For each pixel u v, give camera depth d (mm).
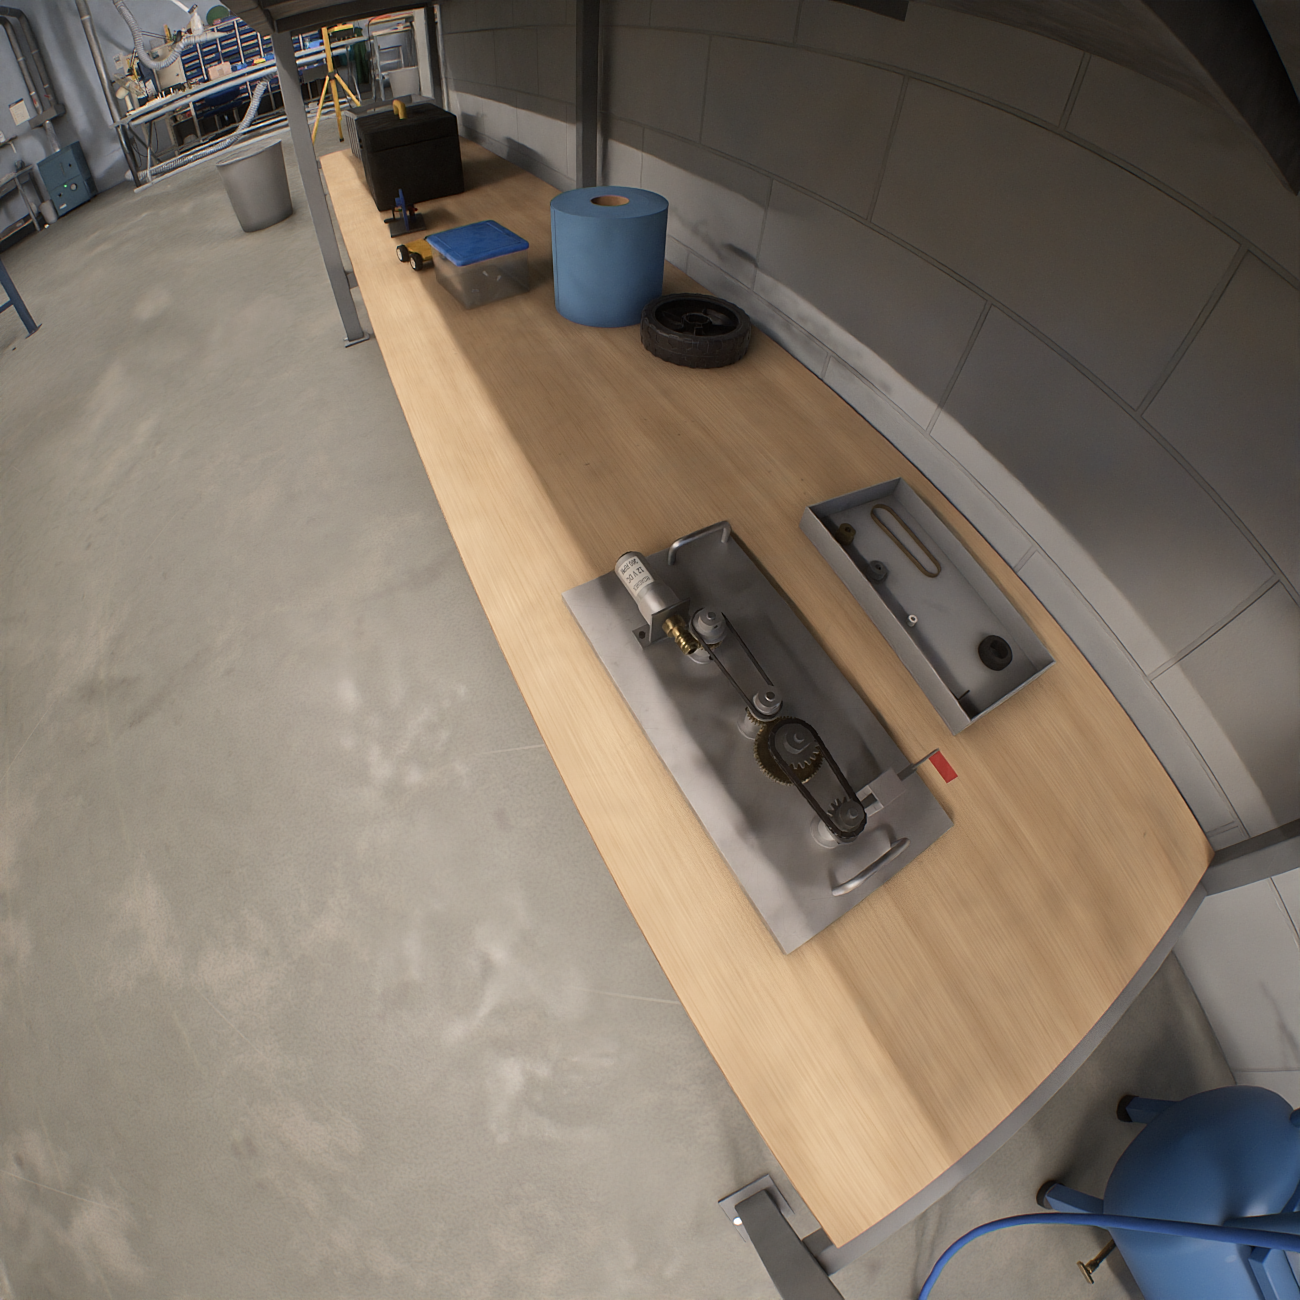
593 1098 506
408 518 892
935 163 499
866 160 577
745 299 950
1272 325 273
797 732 451
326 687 730
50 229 3132
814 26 490
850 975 417
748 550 636
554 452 701
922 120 474
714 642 510
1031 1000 400
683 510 661
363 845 628
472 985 559
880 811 479
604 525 642
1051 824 487
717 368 823
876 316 714
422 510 902
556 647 559
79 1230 267
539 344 837
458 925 592
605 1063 527
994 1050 379
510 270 988
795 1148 342
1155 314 378
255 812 631
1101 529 547
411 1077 497
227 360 1164
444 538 873
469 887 616
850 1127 350
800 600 605
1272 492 339
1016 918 440
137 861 571
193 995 500
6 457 1001
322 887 596
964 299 576
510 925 598
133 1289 247
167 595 789
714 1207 443
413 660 761
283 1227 368
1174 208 300
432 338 844
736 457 716
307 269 1447
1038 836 481
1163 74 151
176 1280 279
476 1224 414
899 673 567
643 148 962
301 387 1086
